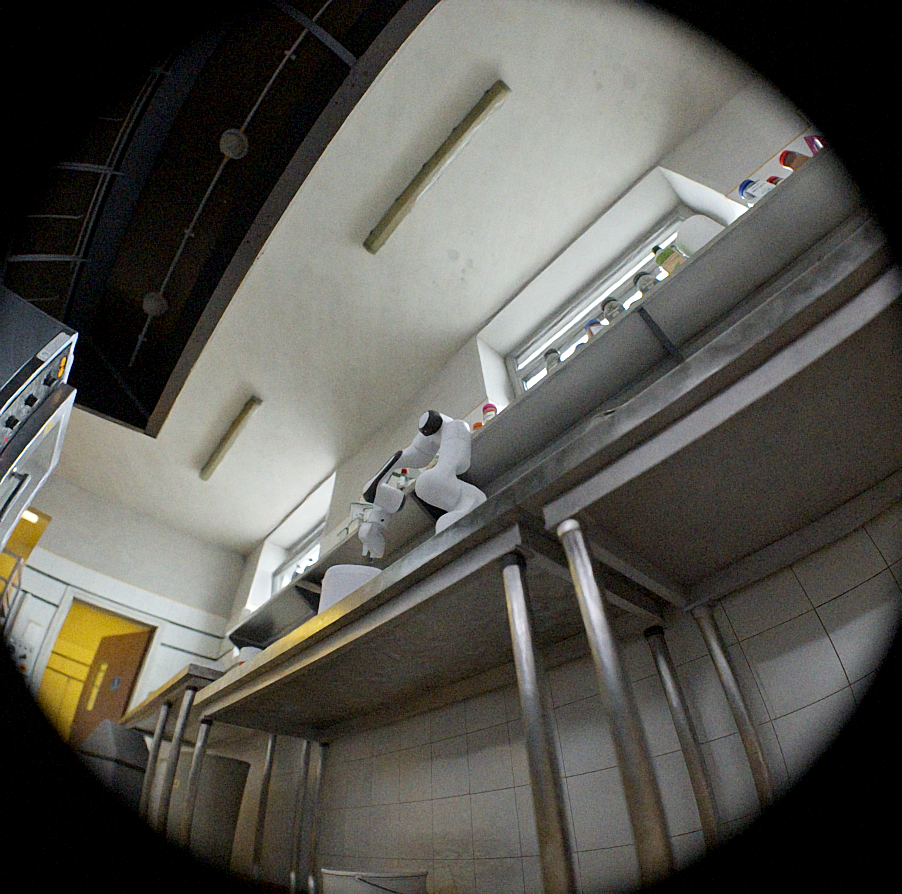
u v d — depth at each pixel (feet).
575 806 3.491
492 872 3.642
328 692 5.130
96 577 12.222
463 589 3.362
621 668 1.801
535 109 7.088
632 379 5.342
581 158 7.677
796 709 2.661
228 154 5.332
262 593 14.287
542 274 9.158
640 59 6.452
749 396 1.930
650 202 8.129
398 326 10.019
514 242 8.788
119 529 13.592
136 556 13.530
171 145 5.350
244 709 5.738
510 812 3.901
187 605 13.838
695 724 3.158
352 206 8.153
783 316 1.827
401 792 5.050
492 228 8.575
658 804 1.403
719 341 2.055
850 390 2.102
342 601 3.737
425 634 3.939
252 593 14.032
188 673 5.985
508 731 4.433
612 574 3.311
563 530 2.376
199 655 13.180
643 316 4.550
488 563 2.768
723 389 2.060
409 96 6.886
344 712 5.817
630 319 4.758
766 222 3.980
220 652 13.486
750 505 2.780
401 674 4.701
